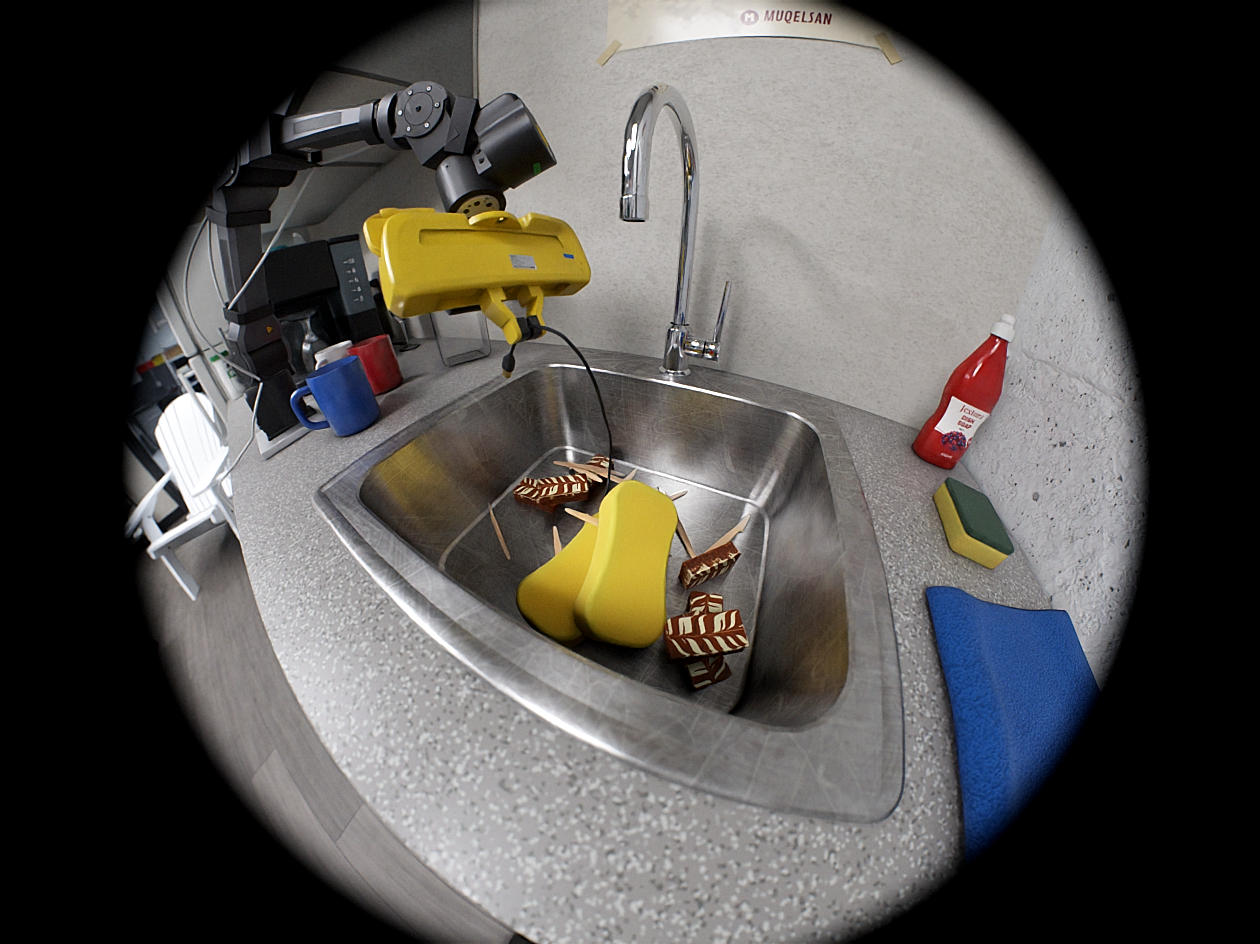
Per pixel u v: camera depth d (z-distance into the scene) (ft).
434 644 0.422
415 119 0.348
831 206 0.860
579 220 1.328
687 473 1.622
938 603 0.446
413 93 0.296
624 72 0.710
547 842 0.215
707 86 0.680
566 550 1.052
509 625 0.468
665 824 0.244
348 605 0.438
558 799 0.265
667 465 1.647
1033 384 0.598
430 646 0.417
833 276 1.053
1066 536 0.404
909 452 1.036
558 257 0.750
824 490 0.864
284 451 0.860
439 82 0.656
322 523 0.592
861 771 0.261
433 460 1.050
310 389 0.776
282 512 0.595
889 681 0.364
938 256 0.750
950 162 0.476
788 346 1.361
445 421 1.065
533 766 0.298
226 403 1.632
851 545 0.630
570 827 0.235
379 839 1.025
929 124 0.420
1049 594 0.416
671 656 0.735
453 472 1.163
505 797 0.255
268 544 0.496
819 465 0.977
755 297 1.281
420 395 1.262
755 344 1.432
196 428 2.290
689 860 0.203
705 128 0.826
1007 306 0.671
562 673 0.412
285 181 0.389
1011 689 0.256
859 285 1.019
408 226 0.413
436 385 1.359
